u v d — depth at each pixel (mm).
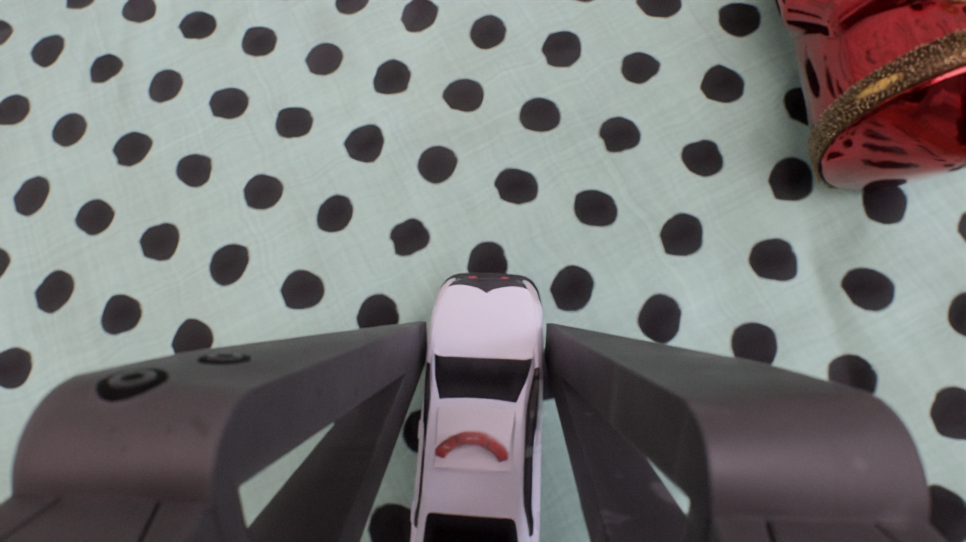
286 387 57
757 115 144
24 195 156
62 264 149
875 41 106
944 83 96
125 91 163
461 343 116
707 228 137
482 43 157
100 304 145
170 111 160
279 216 148
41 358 142
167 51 166
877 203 134
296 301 141
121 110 162
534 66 154
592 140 146
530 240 140
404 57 158
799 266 132
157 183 154
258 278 143
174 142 157
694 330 130
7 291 149
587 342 88
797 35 128
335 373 71
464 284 122
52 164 159
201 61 164
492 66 155
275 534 76
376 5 164
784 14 127
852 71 109
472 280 123
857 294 129
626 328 131
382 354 91
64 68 168
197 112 159
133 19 171
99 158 158
